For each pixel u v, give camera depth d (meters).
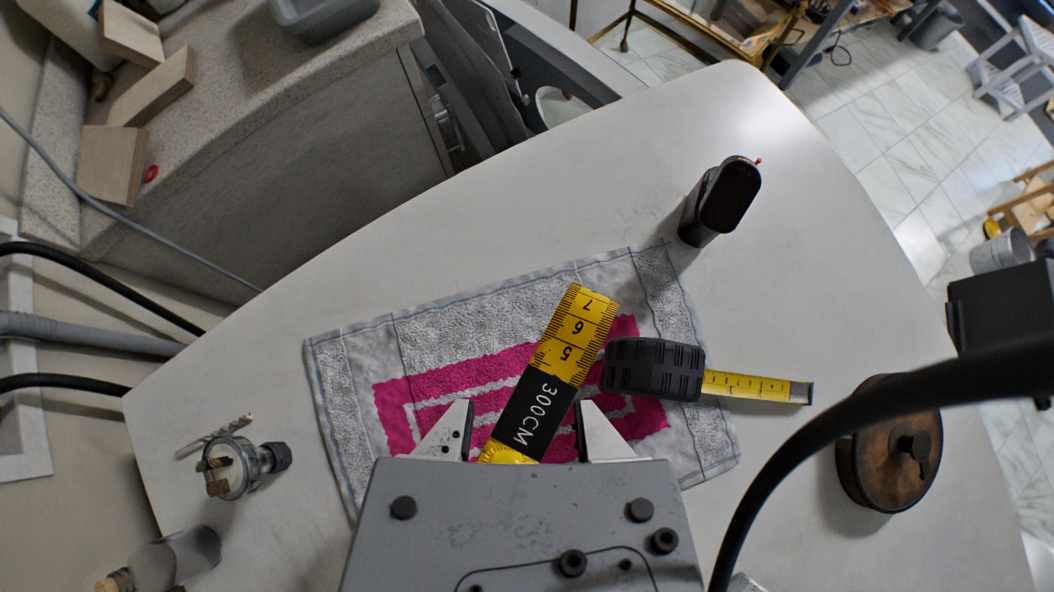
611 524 0.078
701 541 0.226
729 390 0.238
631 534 0.076
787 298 0.261
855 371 0.245
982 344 0.990
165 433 0.256
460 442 0.129
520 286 0.267
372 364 0.259
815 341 0.252
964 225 1.250
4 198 0.278
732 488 0.234
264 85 0.405
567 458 0.241
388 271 0.277
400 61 0.494
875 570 0.206
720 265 0.268
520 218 0.282
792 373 0.248
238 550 0.234
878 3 1.331
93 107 0.440
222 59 0.427
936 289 1.192
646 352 0.198
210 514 0.240
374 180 0.695
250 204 0.551
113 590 0.139
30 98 0.338
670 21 1.524
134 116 0.391
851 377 0.244
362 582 0.066
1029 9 1.672
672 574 0.067
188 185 0.436
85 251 0.377
